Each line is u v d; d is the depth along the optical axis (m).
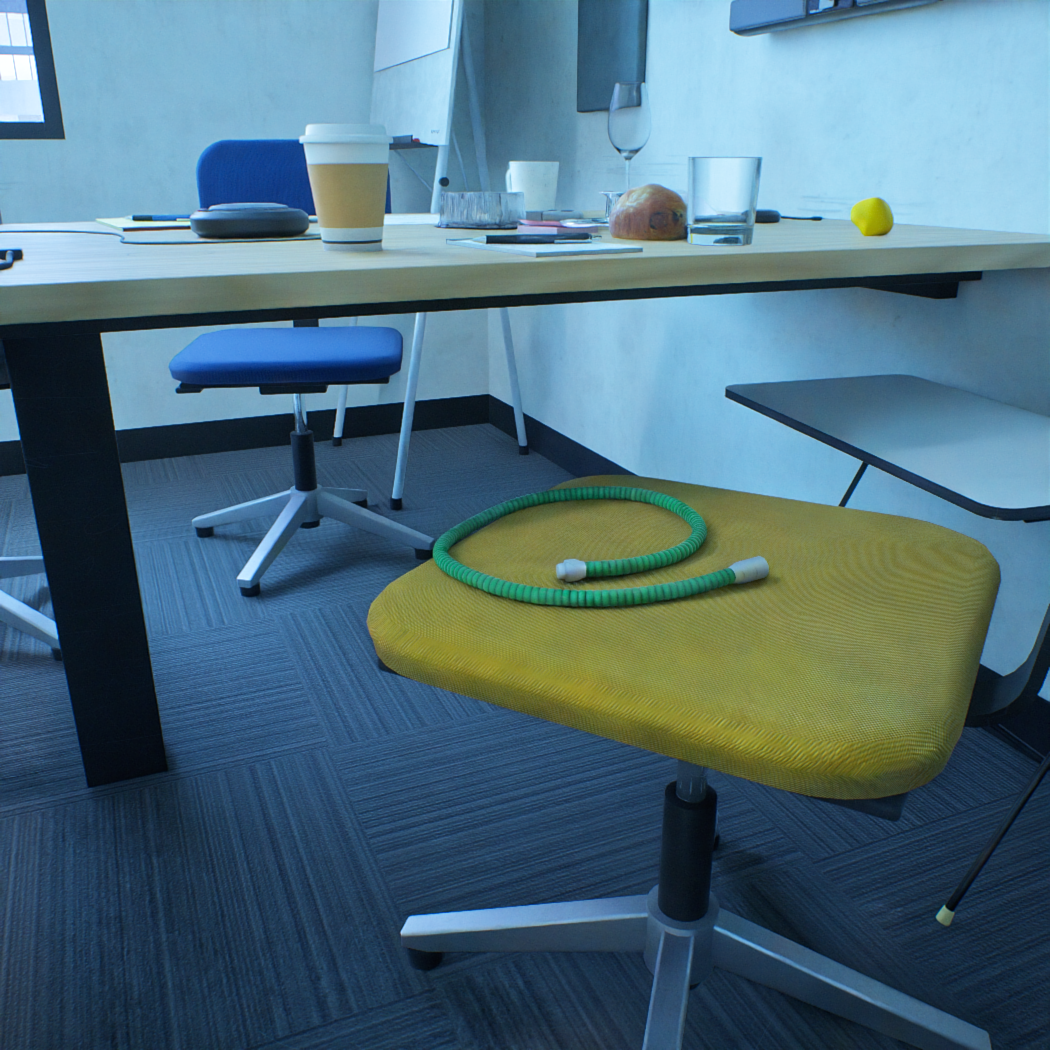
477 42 2.894
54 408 1.187
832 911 1.138
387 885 1.182
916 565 0.817
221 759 1.435
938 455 1.071
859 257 1.044
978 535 1.464
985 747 1.459
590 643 0.687
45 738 1.487
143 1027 0.983
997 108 1.326
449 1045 0.964
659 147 2.114
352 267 0.845
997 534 1.432
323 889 1.175
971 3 1.338
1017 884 1.178
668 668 0.655
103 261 0.916
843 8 1.456
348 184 0.965
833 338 1.696
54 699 1.596
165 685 1.640
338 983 1.039
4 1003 1.010
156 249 1.048
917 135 1.460
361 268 0.838
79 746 1.341
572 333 2.637
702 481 2.148
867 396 1.347
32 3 2.525
